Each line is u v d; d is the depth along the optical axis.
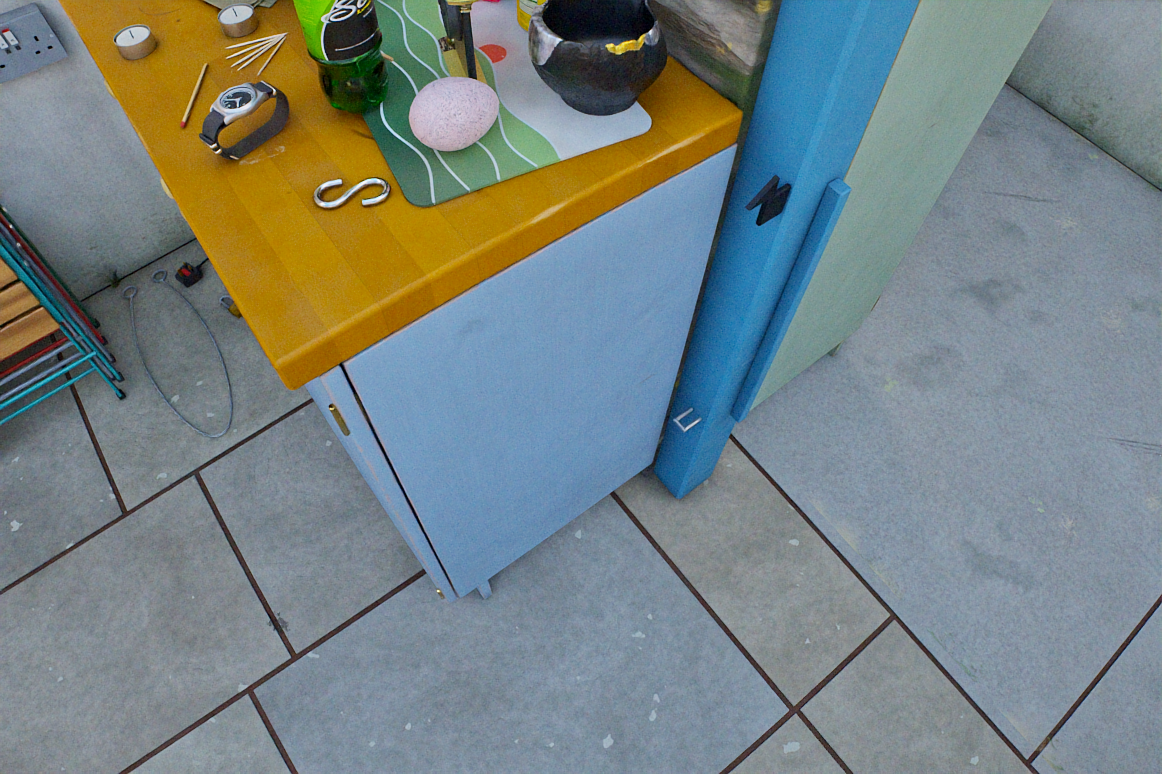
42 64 1.175
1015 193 1.822
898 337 1.584
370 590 1.301
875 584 1.314
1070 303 1.645
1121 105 1.823
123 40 0.668
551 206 0.573
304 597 1.291
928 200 1.149
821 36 0.548
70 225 1.462
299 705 1.199
